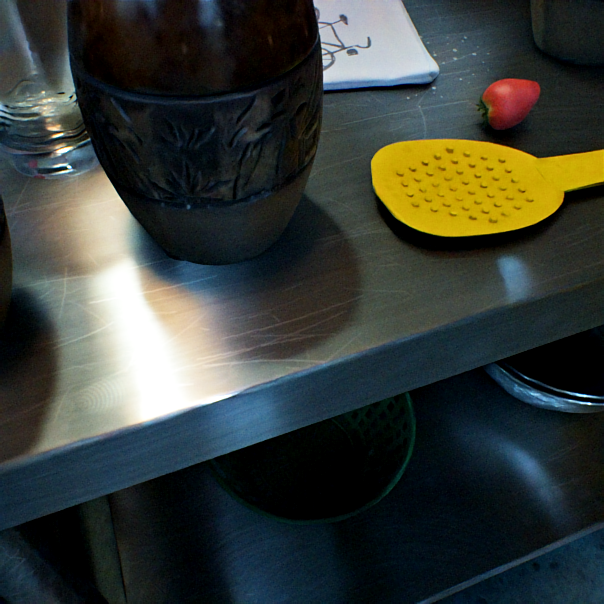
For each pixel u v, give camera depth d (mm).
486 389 913
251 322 221
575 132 305
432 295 230
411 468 827
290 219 260
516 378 780
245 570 738
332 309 225
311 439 856
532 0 350
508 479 816
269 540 762
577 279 236
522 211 254
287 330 219
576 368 919
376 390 235
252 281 235
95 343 215
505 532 768
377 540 762
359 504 793
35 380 204
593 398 744
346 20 371
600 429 867
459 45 369
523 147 296
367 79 328
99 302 228
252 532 769
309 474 821
